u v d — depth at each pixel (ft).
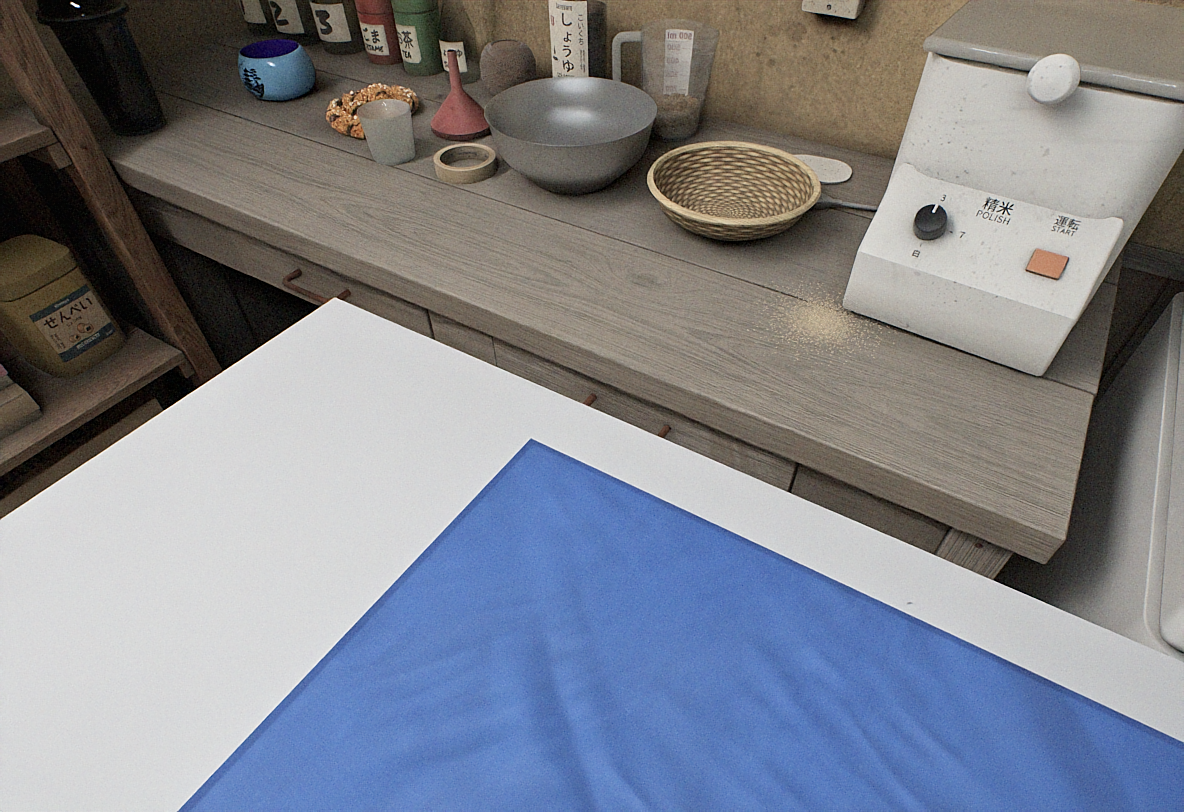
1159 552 1.680
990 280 1.953
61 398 3.422
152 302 3.469
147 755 1.081
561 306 2.293
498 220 2.680
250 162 3.026
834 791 1.042
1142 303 2.905
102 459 1.509
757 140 3.173
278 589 1.285
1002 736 1.097
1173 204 2.625
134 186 3.095
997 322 1.990
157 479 1.469
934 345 2.150
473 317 2.354
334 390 1.661
